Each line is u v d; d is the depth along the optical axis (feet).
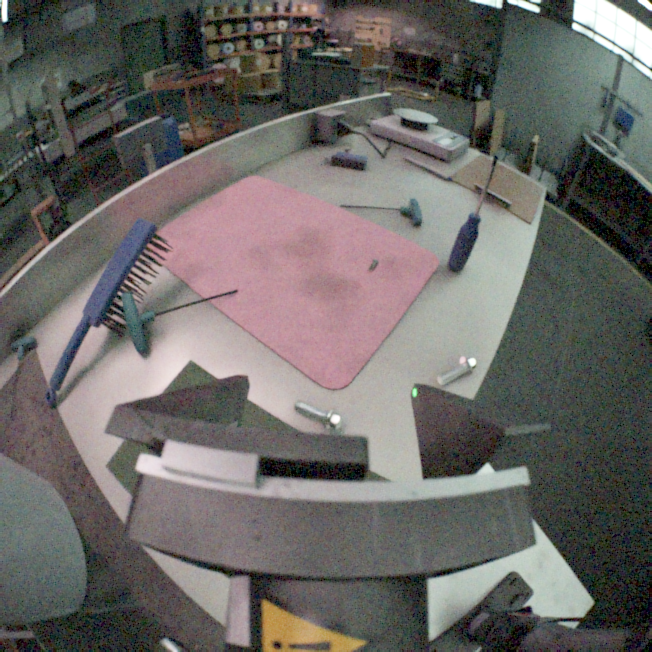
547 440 3.607
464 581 0.940
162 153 6.503
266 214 1.758
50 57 6.278
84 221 1.291
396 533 0.178
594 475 3.120
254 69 12.293
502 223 1.857
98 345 1.220
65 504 0.761
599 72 4.360
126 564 0.686
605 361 4.387
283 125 2.068
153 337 1.259
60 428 0.957
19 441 0.871
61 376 1.014
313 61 9.571
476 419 0.300
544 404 3.962
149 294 1.404
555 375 4.259
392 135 2.493
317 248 1.581
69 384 1.089
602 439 3.464
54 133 6.087
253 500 0.196
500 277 1.531
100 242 1.452
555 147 8.133
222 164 1.880
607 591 1.661
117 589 0.609
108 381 1.118
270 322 1.305
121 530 0.764
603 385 4.078
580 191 7.773
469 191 2.084
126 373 1.148
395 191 1.983
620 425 3.551
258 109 11.762
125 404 0.255
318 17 17.747
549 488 3.157
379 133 2.562
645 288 5.920
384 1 15.027
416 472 0.962
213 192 1.951
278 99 12.947
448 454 0.359
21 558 0.328
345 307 1.360
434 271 1.521
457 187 2.102
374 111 2.820
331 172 2.113
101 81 10.310
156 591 0.645
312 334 1.275
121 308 1.198
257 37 15.950
